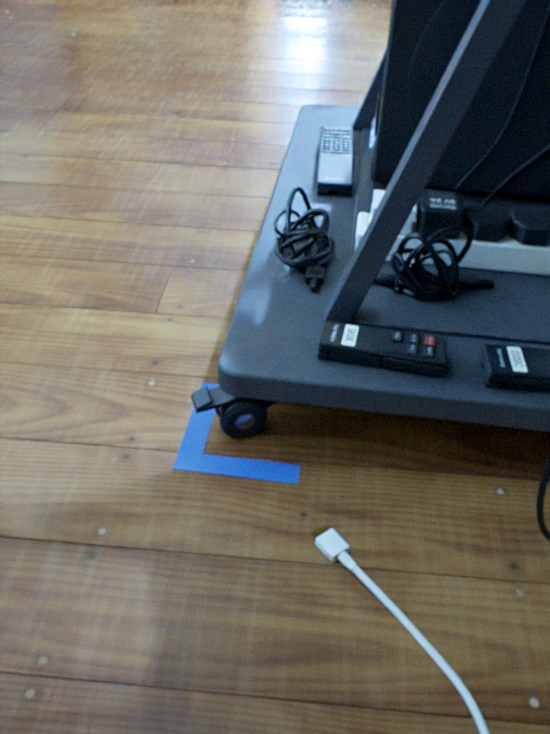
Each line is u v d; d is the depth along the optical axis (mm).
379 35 2043
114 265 982
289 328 703
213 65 1759
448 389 635
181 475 677
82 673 520
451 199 783
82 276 957
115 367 804
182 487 665
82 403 754
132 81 1639
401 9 812
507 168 904
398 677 525
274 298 745
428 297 735
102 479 670
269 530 628
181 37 1964
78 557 600
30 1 2265
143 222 1086
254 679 520
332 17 2206
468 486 676
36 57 1771
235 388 655
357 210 904
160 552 607
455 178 923
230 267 987
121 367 805
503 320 715
